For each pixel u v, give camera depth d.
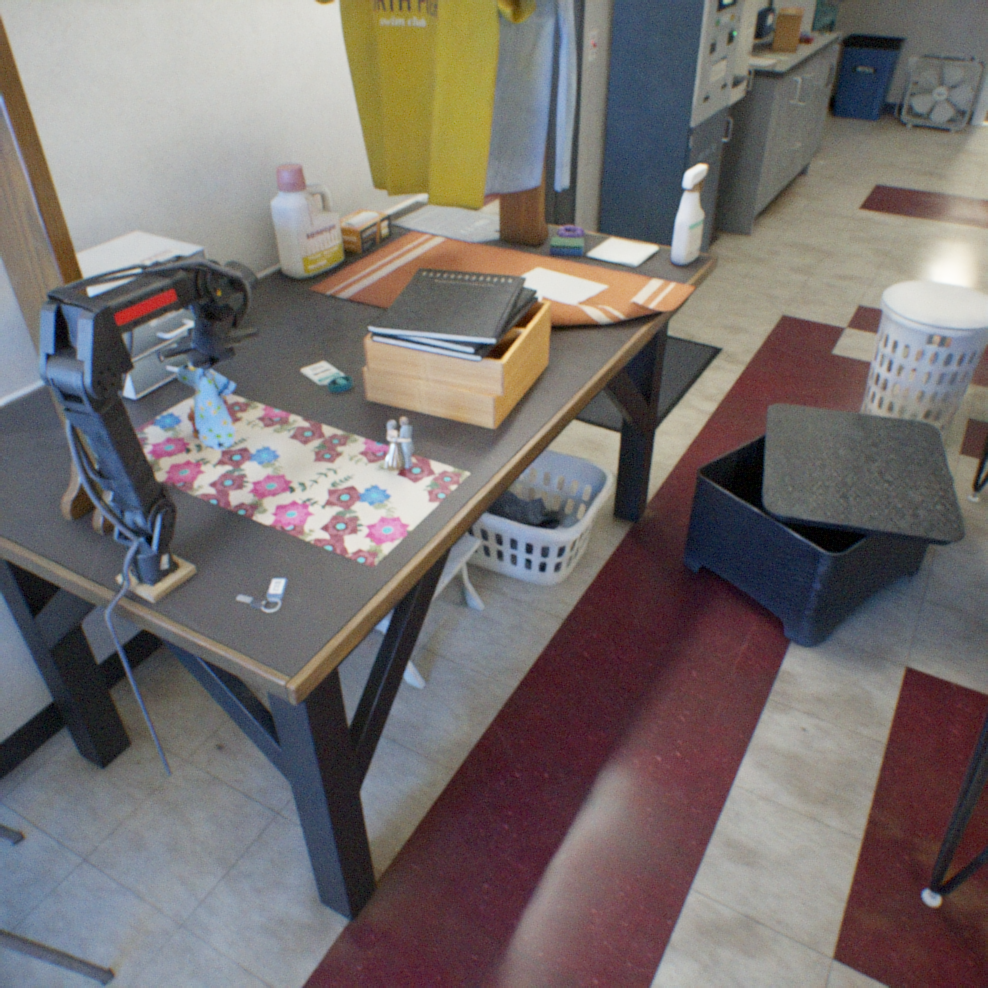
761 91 4.706
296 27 2.232
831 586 2.318
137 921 1.830
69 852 1.958
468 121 1.869
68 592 1.647
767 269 4.729
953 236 5.132
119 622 2.307
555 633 2.508
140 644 2.394
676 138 3.888
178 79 1.970
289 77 2.262
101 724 2.081
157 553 1.293
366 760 1.655
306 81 2.319
